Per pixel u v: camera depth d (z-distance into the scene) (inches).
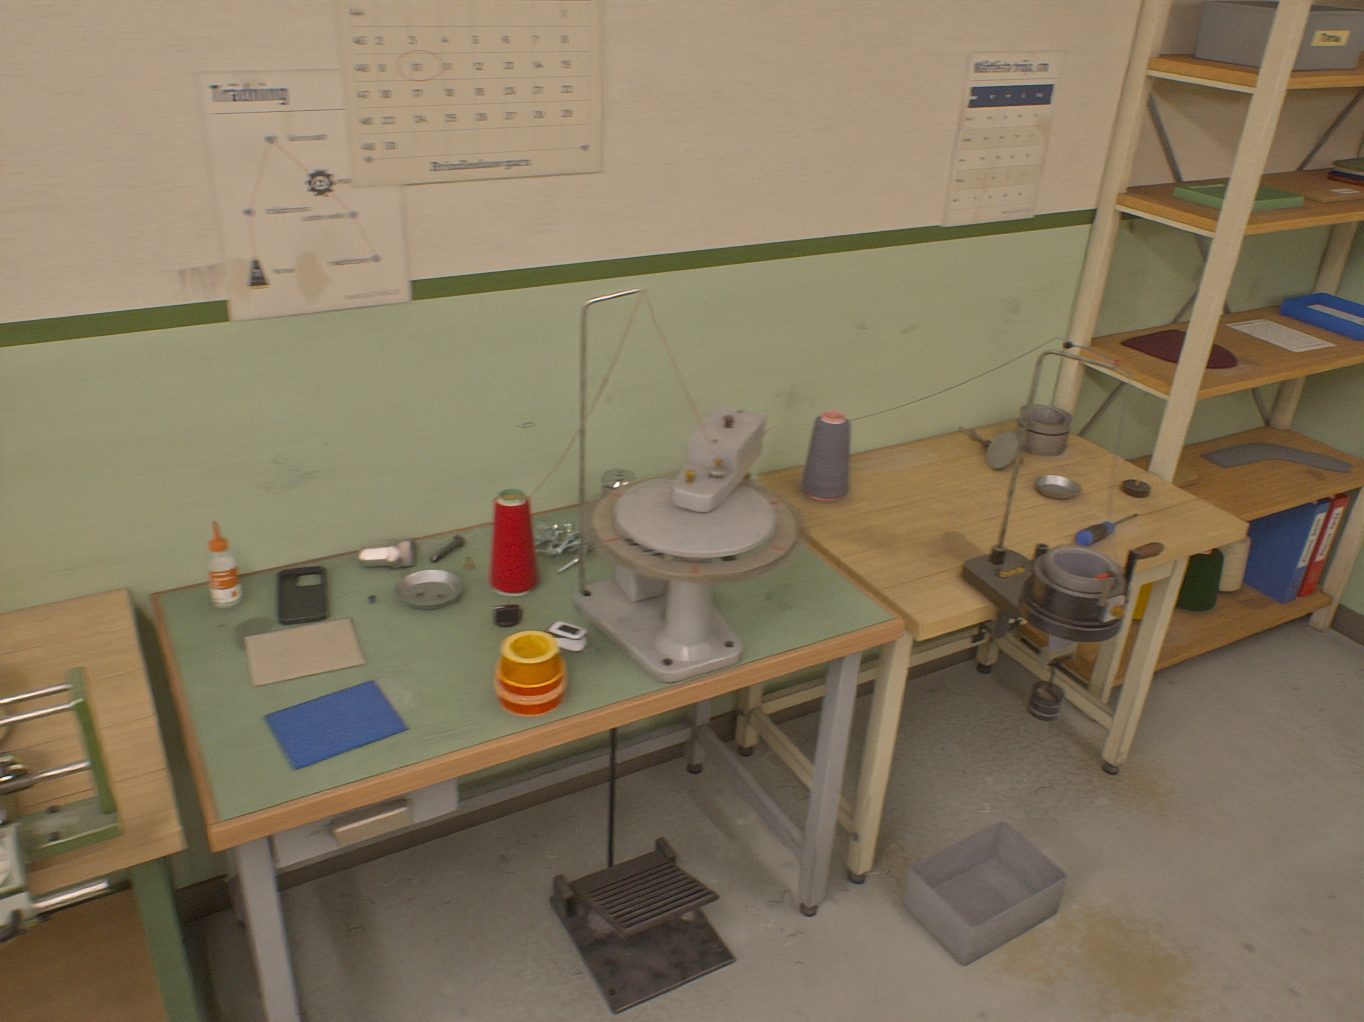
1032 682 116.89
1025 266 98.17
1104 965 85.44
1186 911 90.53
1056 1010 81.69
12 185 58.83
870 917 88.47
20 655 64.47
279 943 62.61
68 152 59.40
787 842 88.66
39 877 50.83
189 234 64.07
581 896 84.60
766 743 106.34
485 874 90.49
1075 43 89.75
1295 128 107.79
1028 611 73.33
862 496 90.53
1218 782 104.48
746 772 94.24
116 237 62.31
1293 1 80.42
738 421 67.69
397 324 72.49
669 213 78.63
